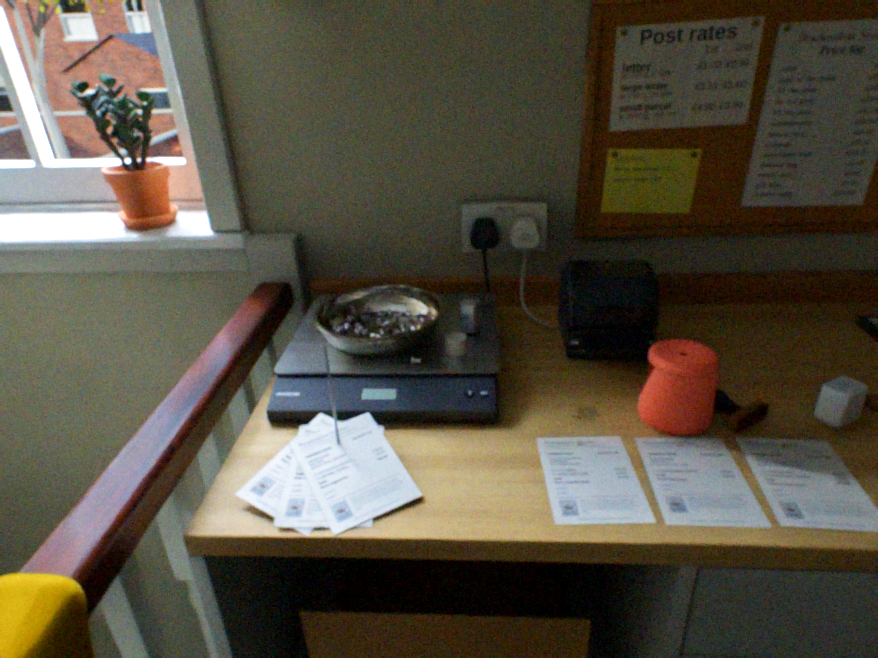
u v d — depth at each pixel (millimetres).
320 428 768
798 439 757
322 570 1122
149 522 637
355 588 1076
